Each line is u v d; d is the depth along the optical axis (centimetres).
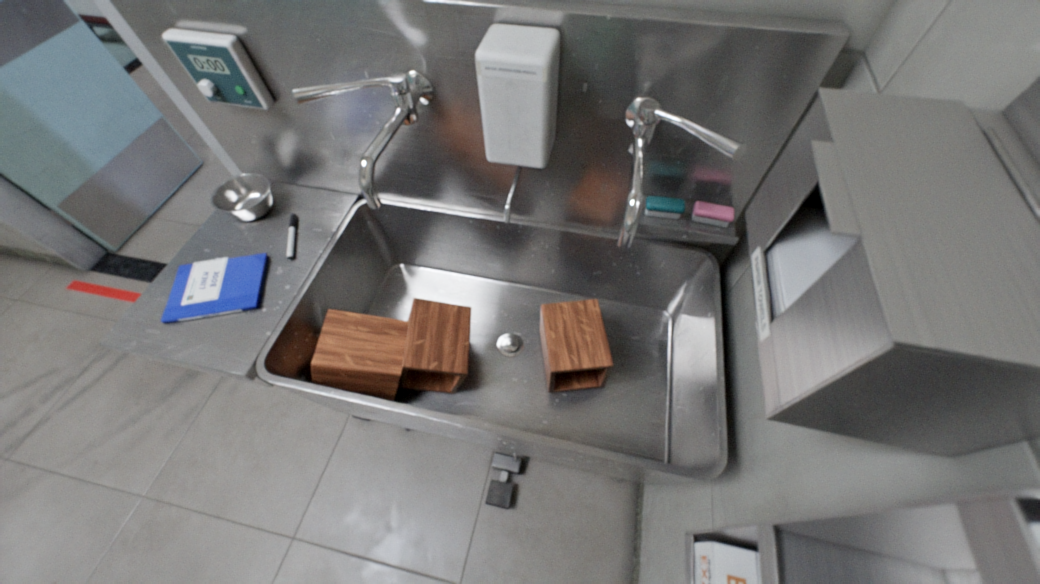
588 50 60.9
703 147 69.9
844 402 30.2
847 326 27.5
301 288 85.5
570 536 137.5
